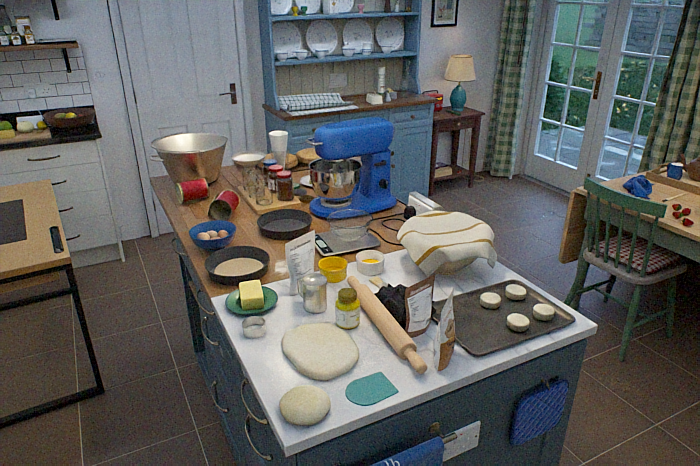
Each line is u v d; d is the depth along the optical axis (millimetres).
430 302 1386
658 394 2484
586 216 2866
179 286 3372
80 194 3369
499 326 1423
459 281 1637
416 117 4208
